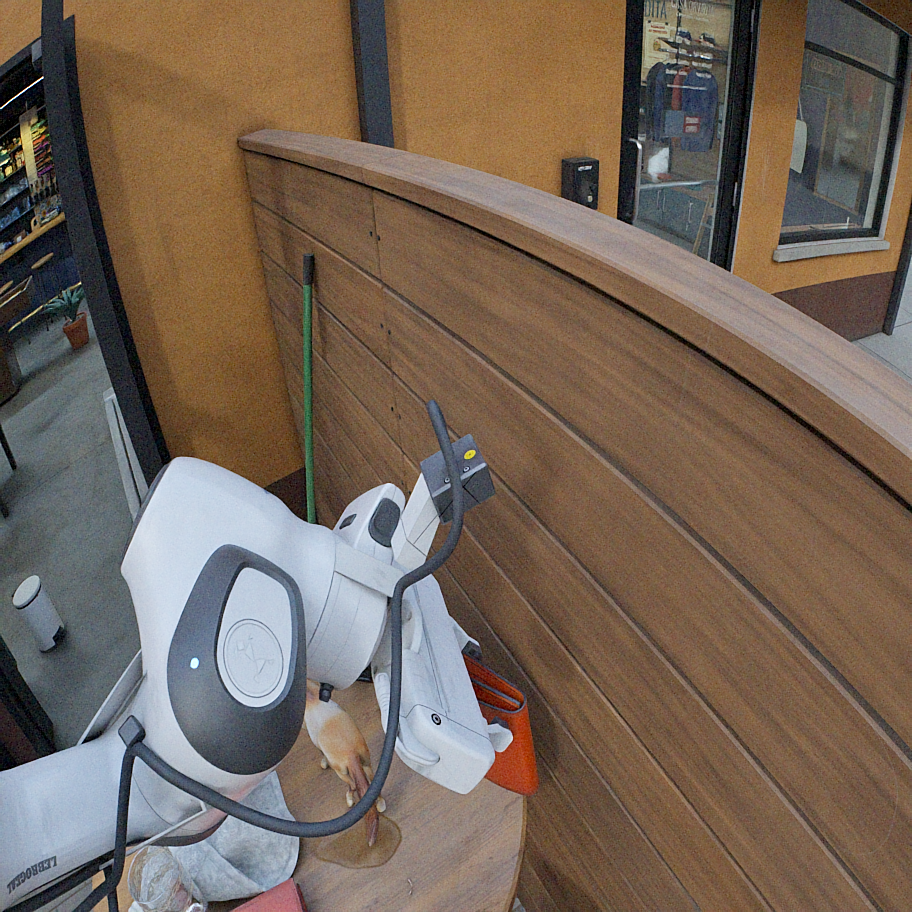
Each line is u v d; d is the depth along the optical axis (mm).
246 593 315
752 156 2537
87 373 4247
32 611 2245
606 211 2310
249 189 1479
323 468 1885
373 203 835
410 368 966
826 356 386
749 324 407
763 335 397
